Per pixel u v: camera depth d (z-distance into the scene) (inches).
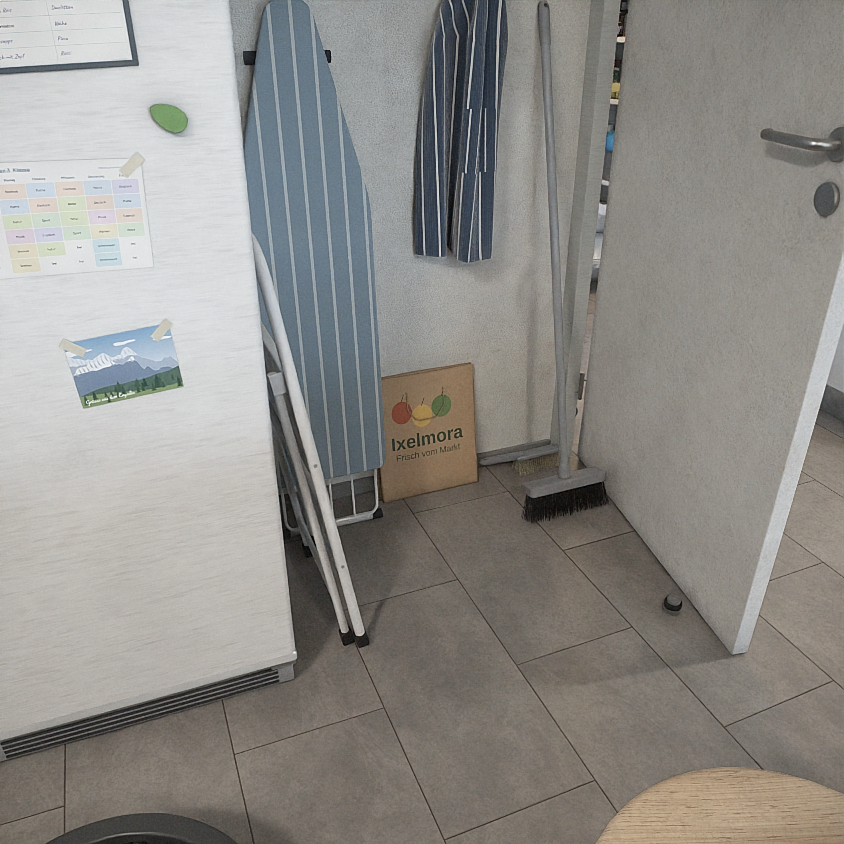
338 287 67.91
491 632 64.92
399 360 78.90
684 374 65.28
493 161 68.19
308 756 53.62
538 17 67.61
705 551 64.58
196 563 50.11
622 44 147.29
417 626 65.56
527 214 76.96
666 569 71.76
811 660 61.83
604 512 81.09
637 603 68.19
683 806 22.96
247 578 52.29
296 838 48.01
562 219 78.83
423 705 57.82
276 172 62.38
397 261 73.76
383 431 74.88
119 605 49.26
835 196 45.29
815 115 46.55
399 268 74.18
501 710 57.40
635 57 67.81
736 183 55.30
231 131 38.96
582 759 53.44
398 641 63.93
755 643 63.60
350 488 83.29
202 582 50.98
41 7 33.33
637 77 67.86
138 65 35.86
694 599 67.11
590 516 80.42
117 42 35.12
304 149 62.59
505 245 77.60
